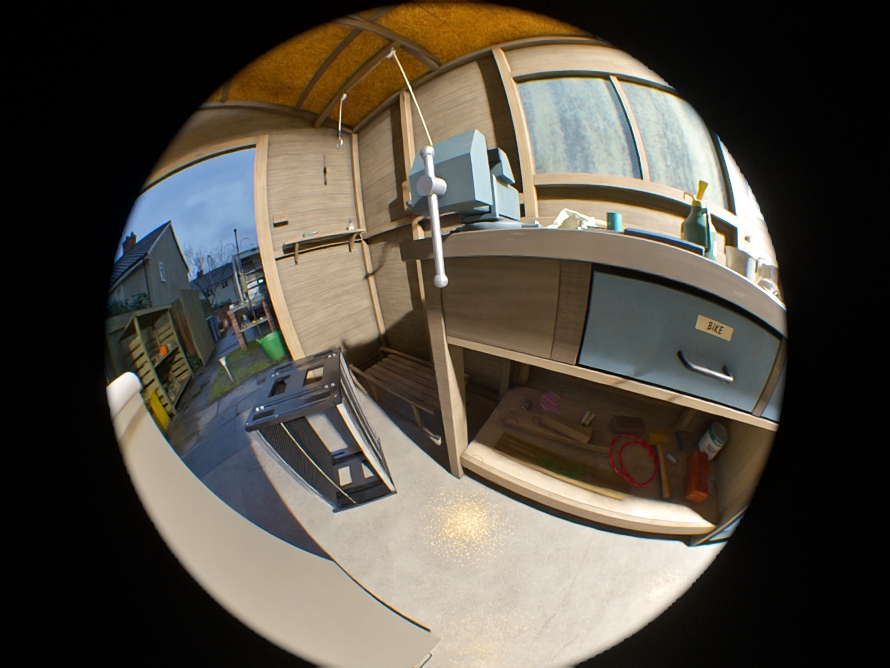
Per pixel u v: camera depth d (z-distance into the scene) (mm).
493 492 679
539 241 218
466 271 338
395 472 803
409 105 603
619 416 622
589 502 405
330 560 391
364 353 1616
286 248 889
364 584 330
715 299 176
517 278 287
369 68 279
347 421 485
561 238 199
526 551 428
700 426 384
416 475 787
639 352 204
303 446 592
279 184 707
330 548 439
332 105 499
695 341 131
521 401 884
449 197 197
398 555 458
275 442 421
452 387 512
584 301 237
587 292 229
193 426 825
